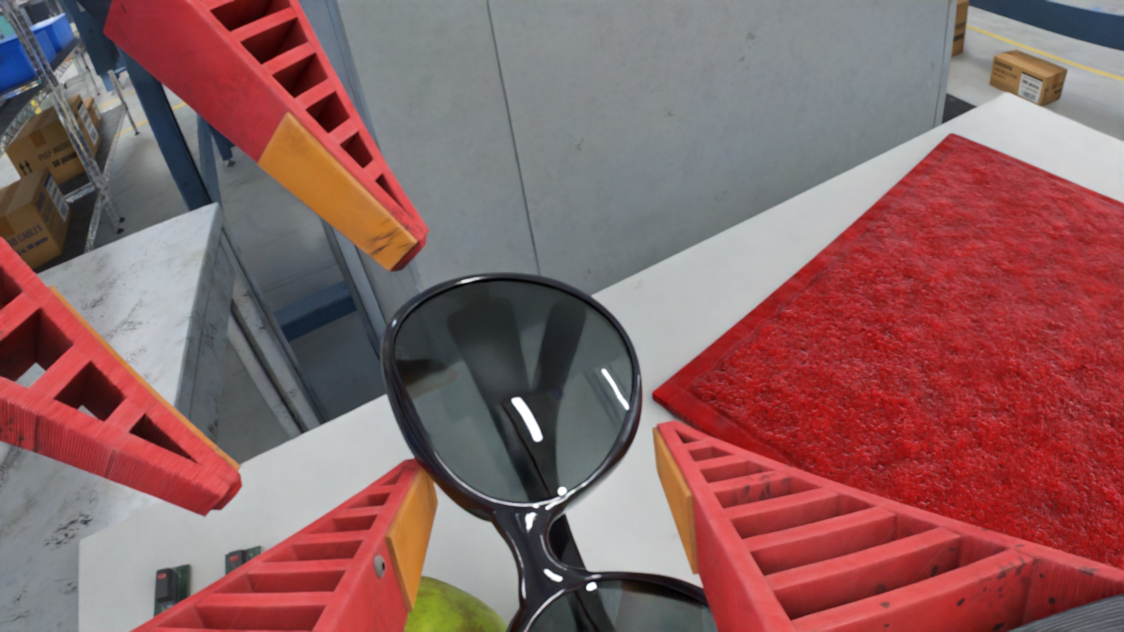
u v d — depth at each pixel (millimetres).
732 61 324
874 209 300
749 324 252
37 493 288
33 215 1562
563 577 104
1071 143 338
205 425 368
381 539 93
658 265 295
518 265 327
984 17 2806
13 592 240
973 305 240
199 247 464
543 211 316
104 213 2327
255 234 1932
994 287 245
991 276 251
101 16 107
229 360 1479
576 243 337
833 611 58
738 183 376
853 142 415
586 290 359
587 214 331
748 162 371
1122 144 330
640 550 191
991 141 348
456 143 274
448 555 198
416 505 113
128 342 384
